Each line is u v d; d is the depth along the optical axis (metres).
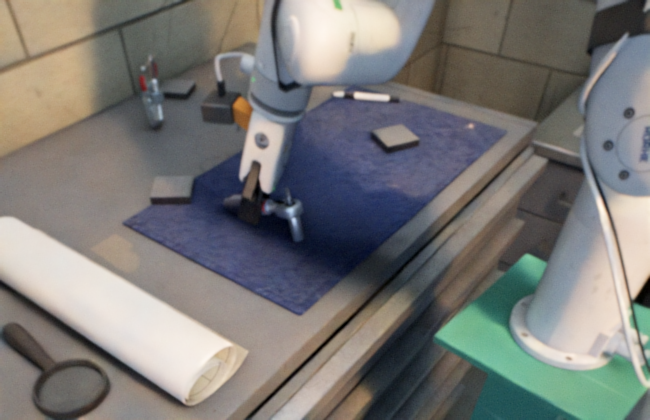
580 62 1.812
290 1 0.524
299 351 0.660
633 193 0.395
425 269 0.810
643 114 0.355
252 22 1.269
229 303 0.711
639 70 0.342
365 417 0.967
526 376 0.592
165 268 0.757
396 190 0.866
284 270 0.744
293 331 0.677
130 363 0.611
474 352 0.615
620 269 0.506
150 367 0.592
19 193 0.882
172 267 0.759
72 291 0.651
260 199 0.749
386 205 0.840
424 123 1.006
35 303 0.715
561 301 0.560
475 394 1.772
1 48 0.882
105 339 0.621
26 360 0.652
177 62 1.159
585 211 0.495
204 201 0.852
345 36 0.519
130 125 1.025
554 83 1.898
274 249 0.774
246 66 0.636
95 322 0.627
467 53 2.006
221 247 0.778
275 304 0.709
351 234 0.794
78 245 0.793
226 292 0.724
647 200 0.459
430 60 2.028
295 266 0.749
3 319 0.697
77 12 0.949
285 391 0.660
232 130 1.008
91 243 0.796
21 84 0.933
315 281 0.729
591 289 0.531
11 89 0.924
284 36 0.529
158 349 0.591
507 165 1.055
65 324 0.690
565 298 0.554
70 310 0.644
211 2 1.154
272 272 0.742
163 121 1.033
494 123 1.013
